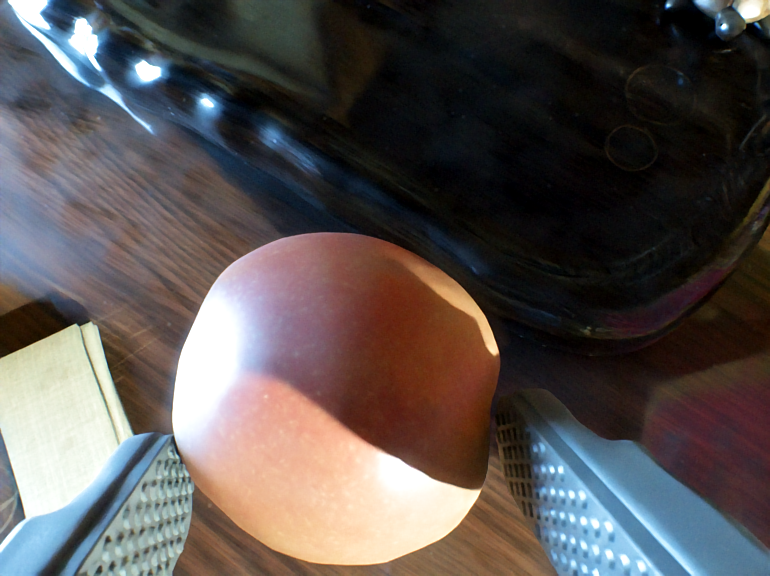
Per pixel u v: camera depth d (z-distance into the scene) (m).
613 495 0.083
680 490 0.081
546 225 0.299
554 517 0.099
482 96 0.323
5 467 0.308
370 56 0.332
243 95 0.310
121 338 0.328
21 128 0.370
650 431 0.311
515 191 0.305
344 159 0.298
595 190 0.305
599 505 0.081
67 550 0.080
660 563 0.067
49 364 0.302
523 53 0.332
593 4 0.342
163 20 0.340
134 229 0.348
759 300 0.333
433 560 0.293
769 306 0.332
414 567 0.292
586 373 0.321
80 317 0.332
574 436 0.101
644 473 0.087
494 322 0.302
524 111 0.320
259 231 0.348
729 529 0.072
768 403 0.315
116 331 0.330
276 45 0.335
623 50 0.332
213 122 0.314
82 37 0.332
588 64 0.329
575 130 0.317
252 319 0.106
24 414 0.292
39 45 0.389
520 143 0.314
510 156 0.312
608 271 0.288
